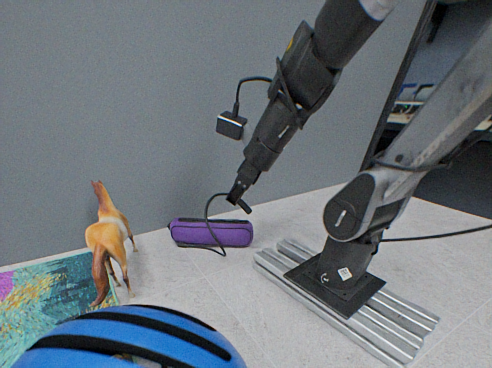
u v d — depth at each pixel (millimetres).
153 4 371
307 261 425
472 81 180
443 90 192
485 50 171
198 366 187
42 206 438
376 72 671
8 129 366
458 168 1583
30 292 406
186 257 503
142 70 403
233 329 362
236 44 453
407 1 600
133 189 502
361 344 339
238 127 353
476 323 383
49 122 382
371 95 709
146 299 406
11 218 426
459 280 465
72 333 194
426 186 1750
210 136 523
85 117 399
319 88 292
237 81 489
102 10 349
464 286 452
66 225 475
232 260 498
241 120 363
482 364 329
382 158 243
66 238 490
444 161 244
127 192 499
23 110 362
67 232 484
